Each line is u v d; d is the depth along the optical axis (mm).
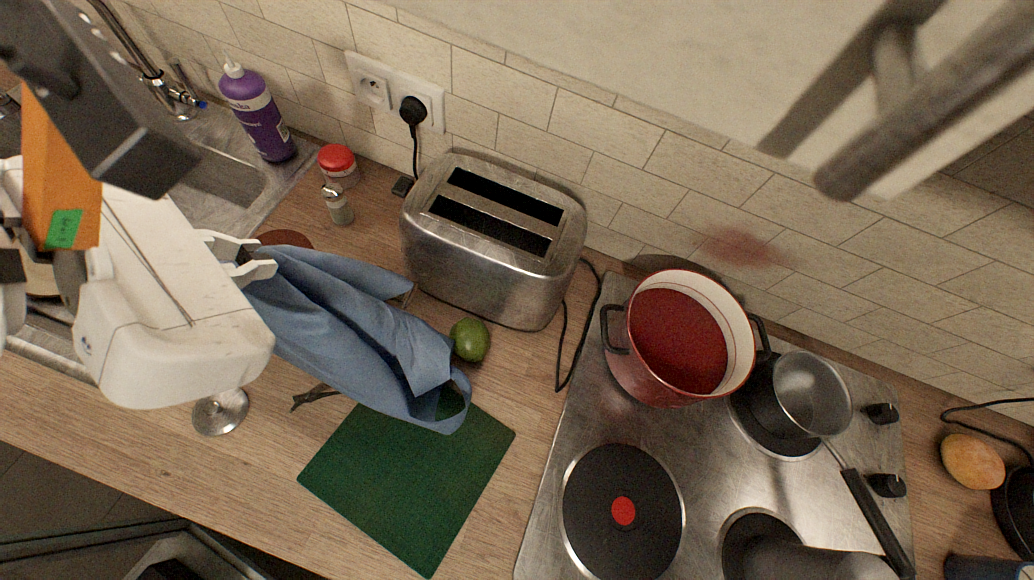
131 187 167
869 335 703
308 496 524
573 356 670
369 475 543
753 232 599
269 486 522
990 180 426
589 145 570
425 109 598
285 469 533
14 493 1163
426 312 662
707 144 505
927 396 750
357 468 544
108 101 160
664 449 621
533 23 134
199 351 221
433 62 545
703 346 641
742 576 553
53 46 171
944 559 622
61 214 199
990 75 71
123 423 526
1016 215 447
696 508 590
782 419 607
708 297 654
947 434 721
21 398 520
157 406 226
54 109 164
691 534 574
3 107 521
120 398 216
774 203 543
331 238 693
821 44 111
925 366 720
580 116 535
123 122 157
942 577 610
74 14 191
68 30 172
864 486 553
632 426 628
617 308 594
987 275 522
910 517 643
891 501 643
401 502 535
